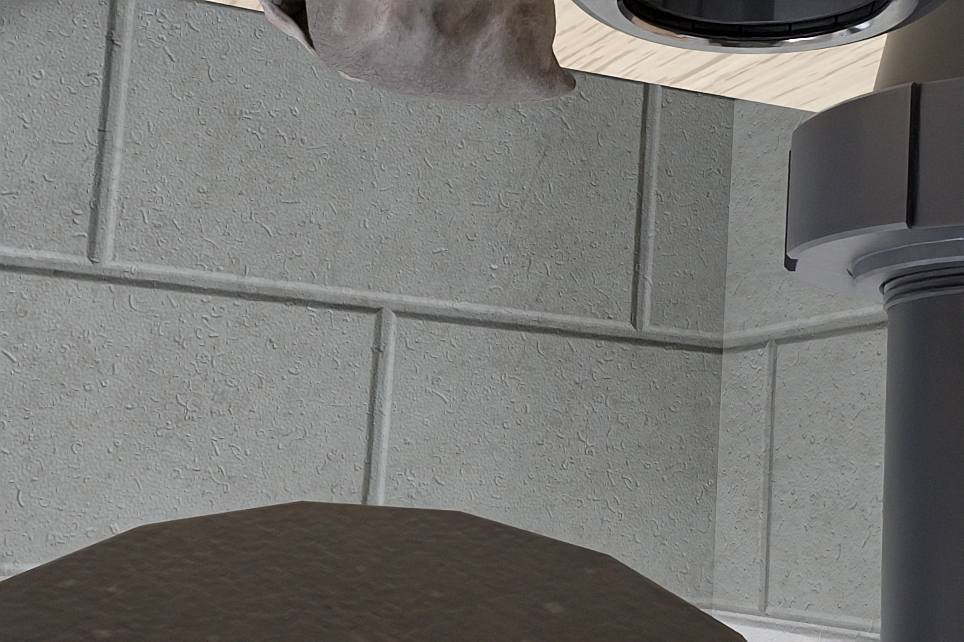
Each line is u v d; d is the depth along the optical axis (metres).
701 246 1.208
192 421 1.050
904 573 0.156
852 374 1.042
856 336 1.042
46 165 1.033
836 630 1.029
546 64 0.184
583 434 1.155
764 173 1.176
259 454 1.065
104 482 1.026
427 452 1.109
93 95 1.048
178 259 1.058
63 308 1.027
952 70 0.154
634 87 1.200
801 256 0.163
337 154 1.107
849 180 0.152
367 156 1.115
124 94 1.056
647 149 1.199
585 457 1.154
